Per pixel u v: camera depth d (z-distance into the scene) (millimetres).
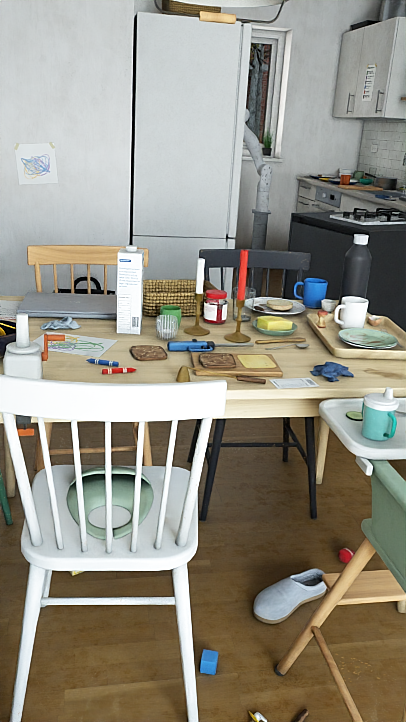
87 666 1688
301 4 5813
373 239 3078
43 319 1983
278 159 6228
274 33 6041
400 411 1568
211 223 3936
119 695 1610
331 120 6210
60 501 1572
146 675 1671
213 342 1802
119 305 1869
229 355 1706
